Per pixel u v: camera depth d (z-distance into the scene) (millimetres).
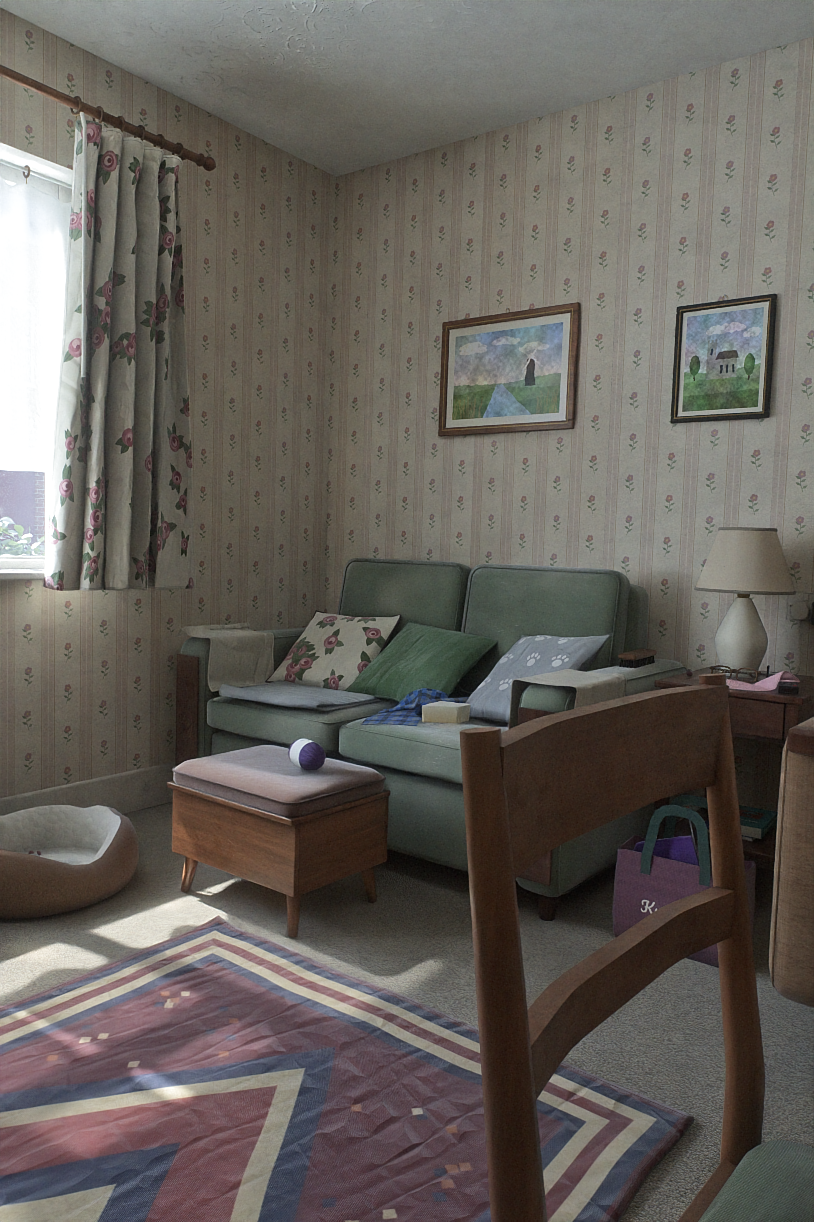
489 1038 506
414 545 3518
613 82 2873
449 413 3380
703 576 2570
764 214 2682
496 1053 505
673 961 717
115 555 2763
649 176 2890
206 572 3302
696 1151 1438
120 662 3039
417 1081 1591
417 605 3188
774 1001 1930
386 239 3543
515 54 2728
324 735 2650
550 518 3153
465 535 3372
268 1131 1444
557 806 599
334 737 2654
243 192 3313
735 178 2729
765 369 2678
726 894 763
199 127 3139
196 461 3230
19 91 2630
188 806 2356
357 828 2285
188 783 2330
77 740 2931
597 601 2797
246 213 3331
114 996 1847
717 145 2757
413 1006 1840
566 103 3018
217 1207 1277
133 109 2930
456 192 3337
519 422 3200
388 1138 1436
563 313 3081
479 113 3108
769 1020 1850
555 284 3106
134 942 2111
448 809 2442
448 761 2377
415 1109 1512
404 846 2540
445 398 3379
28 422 2745
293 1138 1429
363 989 1903
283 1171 1354
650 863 2158
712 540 2813
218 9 2546
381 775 2364
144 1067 1604
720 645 2570
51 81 2704
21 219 2722
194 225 3151
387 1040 1719
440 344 3407
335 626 3241
